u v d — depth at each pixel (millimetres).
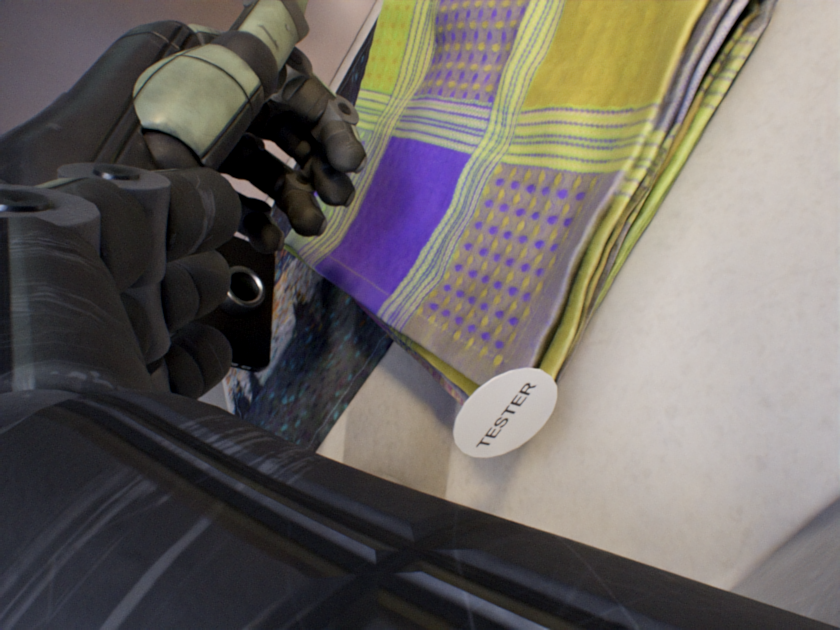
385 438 278
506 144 252
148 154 151
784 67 180
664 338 186
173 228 78
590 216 186
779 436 154
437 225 271
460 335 228
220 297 112
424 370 270
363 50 413
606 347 201
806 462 148
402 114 322
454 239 255
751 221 175
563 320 190
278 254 427
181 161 158
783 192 170
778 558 154
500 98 259
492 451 173
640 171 181
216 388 476
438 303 249
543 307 194
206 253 110
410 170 296
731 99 190
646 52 194
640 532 175
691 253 187
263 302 404
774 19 187
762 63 186
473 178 260
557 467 203
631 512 179
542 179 222
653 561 170
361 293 290
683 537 165
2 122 381
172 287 101
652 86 185
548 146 223
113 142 144
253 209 245
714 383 170
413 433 264
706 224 185
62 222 53
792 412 153
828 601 338
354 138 227
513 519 211
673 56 178
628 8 207
